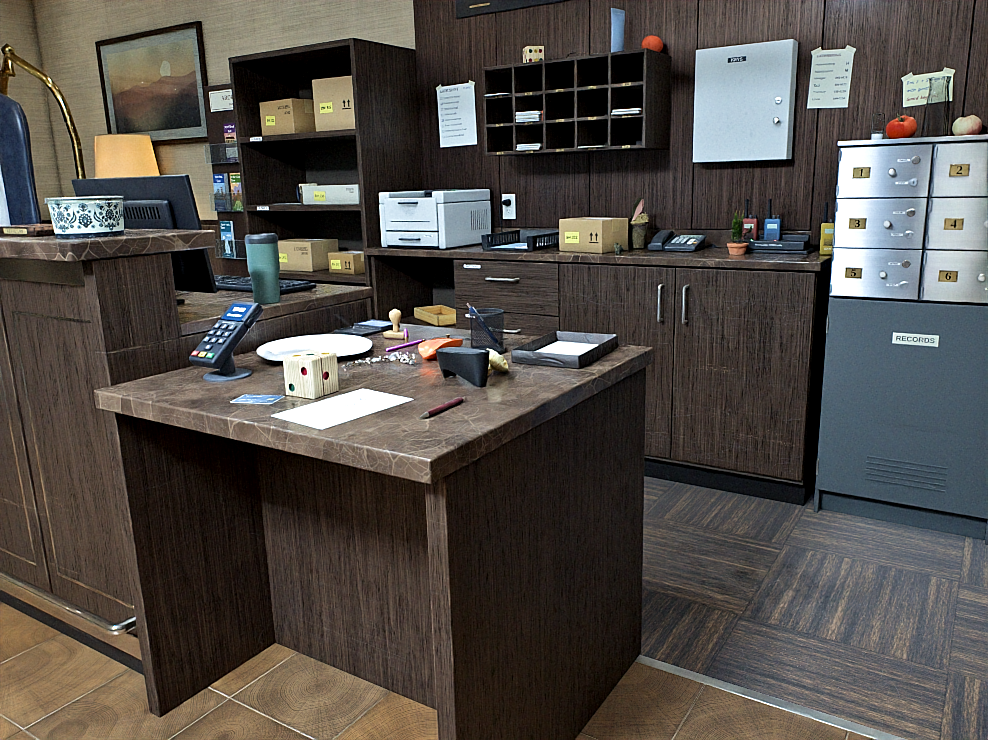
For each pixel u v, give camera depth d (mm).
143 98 5004
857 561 2451
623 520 1814
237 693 1897
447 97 3766
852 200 2519
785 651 2001
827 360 2664
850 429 2671
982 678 1874
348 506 1830
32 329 1824
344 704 1846
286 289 2184
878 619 2132
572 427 1536
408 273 3889
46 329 1790
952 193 2367
